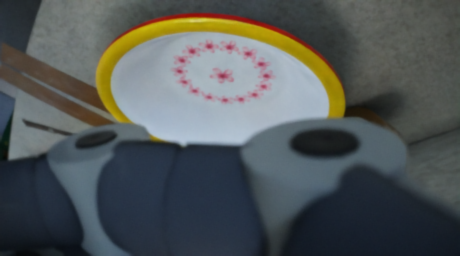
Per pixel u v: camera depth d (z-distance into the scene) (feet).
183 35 0.767
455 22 0.604
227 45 0.816
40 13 0.750
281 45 0.601
